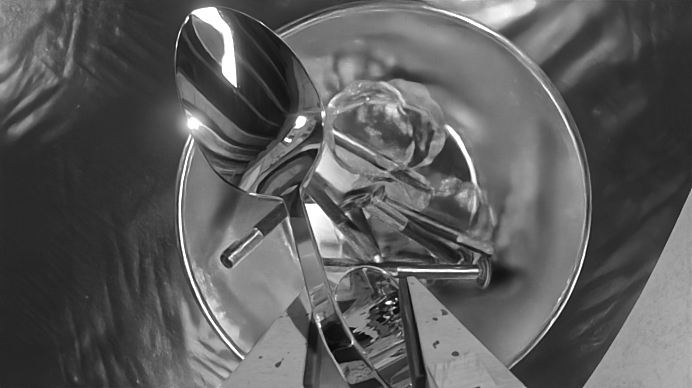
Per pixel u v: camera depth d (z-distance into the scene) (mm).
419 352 73
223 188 255
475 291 292
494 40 207
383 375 106
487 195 310
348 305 120
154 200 324
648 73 302
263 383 66
